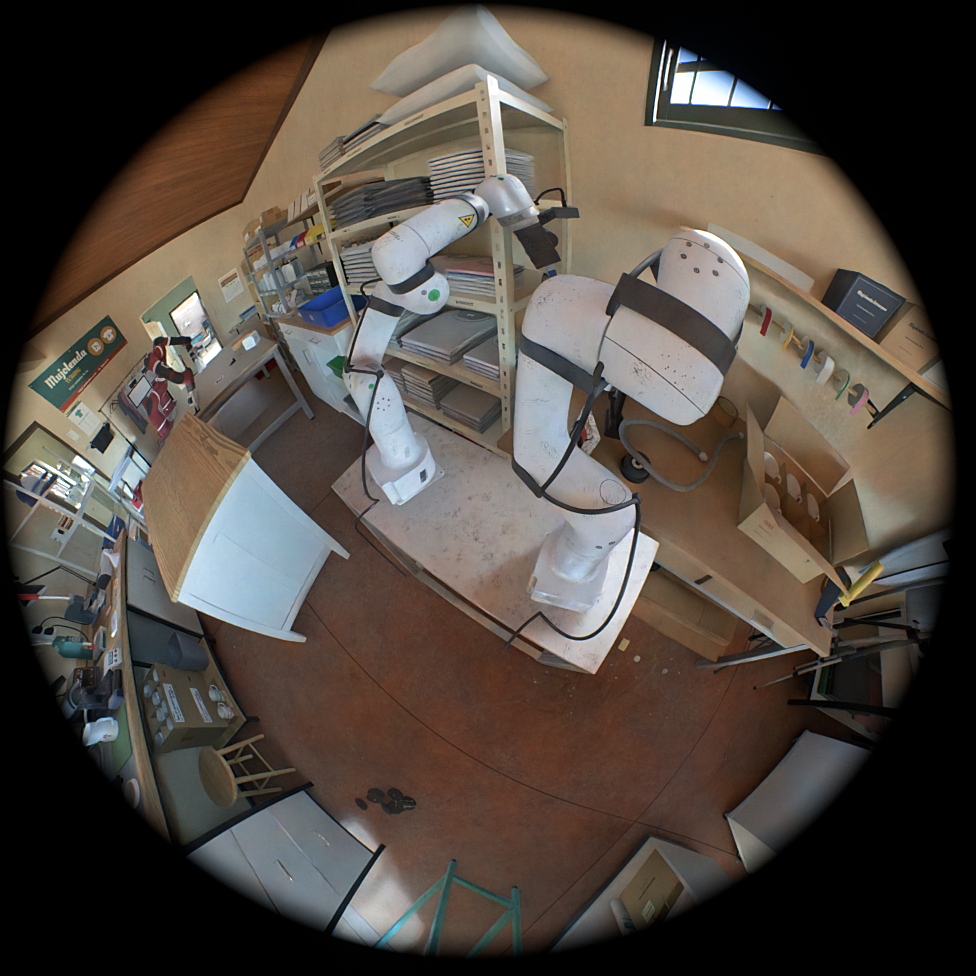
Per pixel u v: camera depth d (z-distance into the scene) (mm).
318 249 1463
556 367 220
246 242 1225
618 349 166
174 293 2296
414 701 1044
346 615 1294
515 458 355
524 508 616
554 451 334
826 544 314
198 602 568
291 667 1106
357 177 767
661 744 731
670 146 199
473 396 1271
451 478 673
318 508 1671
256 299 2055
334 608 1315
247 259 1418
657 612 998
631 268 659
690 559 515
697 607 921
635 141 241
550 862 357
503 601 512
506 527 596
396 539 599
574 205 577
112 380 972
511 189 281
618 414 641
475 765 833
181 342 1299
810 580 360
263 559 902
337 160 387
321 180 512
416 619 1278
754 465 422
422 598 1336
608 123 226
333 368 1618
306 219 1142
